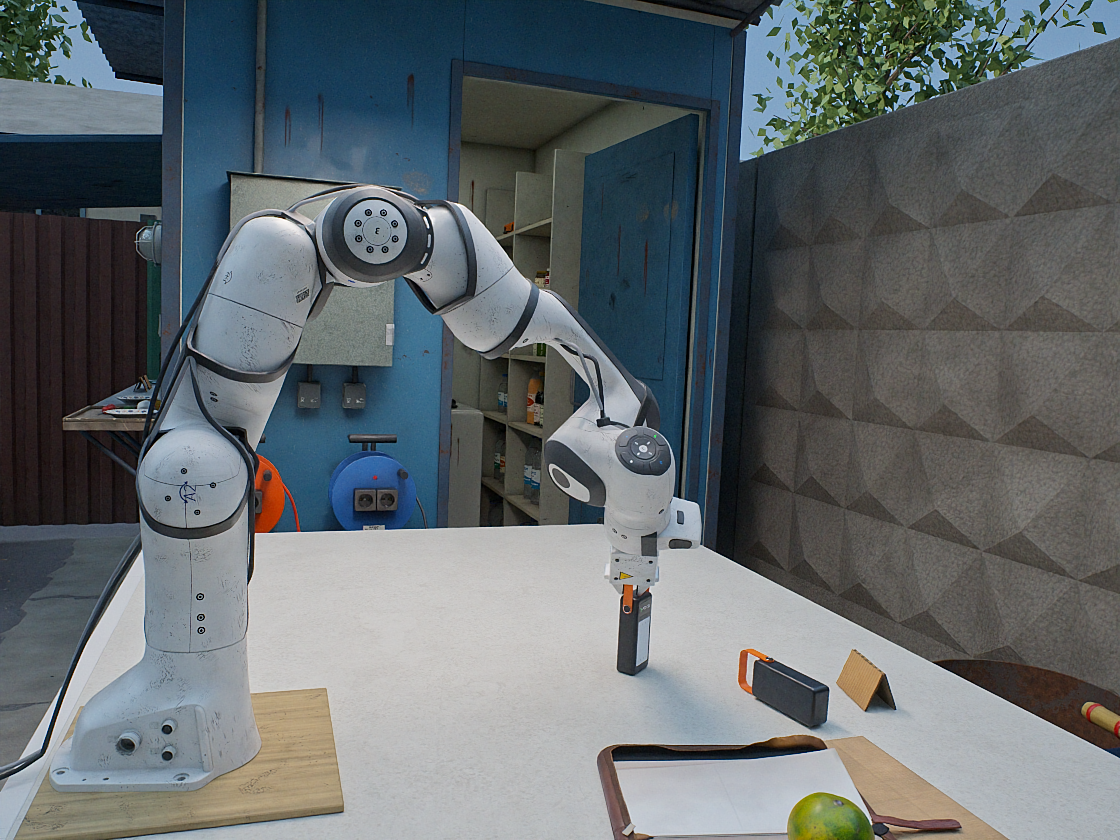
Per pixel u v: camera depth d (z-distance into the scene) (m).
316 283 0.972
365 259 0.907
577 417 1.122
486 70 2.589
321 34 2.426
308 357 2.362
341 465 2.468
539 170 4.797
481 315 1.014
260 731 1.052
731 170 2.904
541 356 4.222
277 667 1.279
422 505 2.670
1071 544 2.066
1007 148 2.252
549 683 1.268
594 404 1.133
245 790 0.915
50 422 4.687
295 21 2.399
